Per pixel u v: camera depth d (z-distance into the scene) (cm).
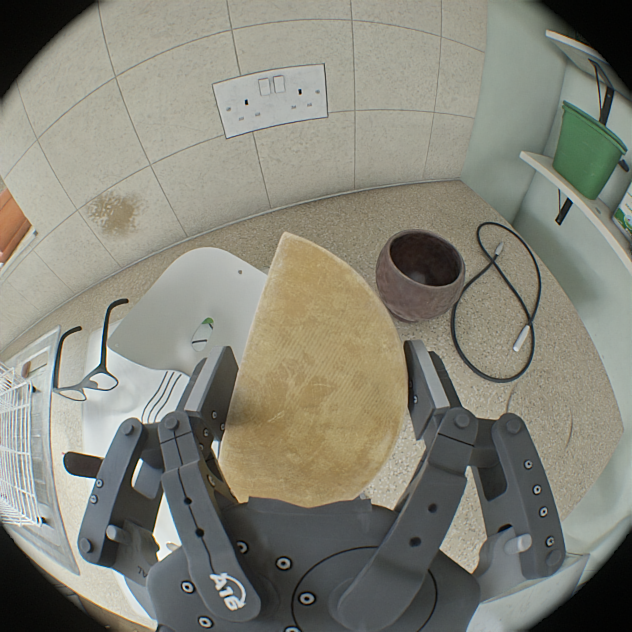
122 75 12.5
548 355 22.6
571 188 27.0
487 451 5.7
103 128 16.9
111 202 26.1
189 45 13.5
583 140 18.6
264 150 30.3
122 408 23.0
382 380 8.7
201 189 31.8
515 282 28.9
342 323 9.0
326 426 8.7
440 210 37.6
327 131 30.3
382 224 36.0
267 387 8.9
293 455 8.7
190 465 5.1
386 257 21.1
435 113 29.9
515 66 19.1
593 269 37.2
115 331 17.9
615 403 15.7
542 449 16.9
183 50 13.8
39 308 30.9
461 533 14.3
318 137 30.9
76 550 9.4
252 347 9.1
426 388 7.6
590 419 16.4
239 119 25.1
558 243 48.1
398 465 19.3
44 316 32.8
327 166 35.6
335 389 8.8
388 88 25.5
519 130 33.7
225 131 25.8
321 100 25.7
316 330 9.0
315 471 8.7
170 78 16.4
